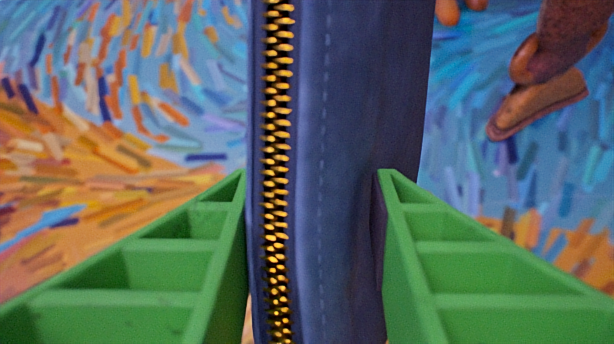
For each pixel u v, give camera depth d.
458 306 0.069
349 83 0.093
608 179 0.366
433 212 0.096
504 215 0.359
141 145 0.415
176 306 0.070
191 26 0.478
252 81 0.088
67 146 0.421
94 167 0.408
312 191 0.090
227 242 0.085
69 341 0.074
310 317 0.095
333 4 0.084
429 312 0.068
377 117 0.109
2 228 0.388
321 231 0.095
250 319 0.338
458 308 0.069
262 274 0.097
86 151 0.417
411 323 0.073
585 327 0.071
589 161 0.375
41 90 0.454
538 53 0.341
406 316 0.077
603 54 0.422
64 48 0.478
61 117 0.437
